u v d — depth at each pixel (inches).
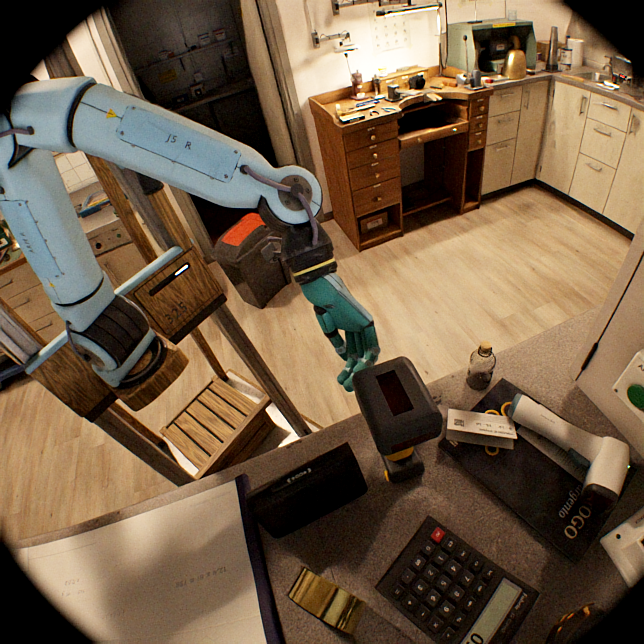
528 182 110.47
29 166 14.72
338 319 18.91
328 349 78.53
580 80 76.77
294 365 77.17
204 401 58.69
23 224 16.02
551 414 18.93
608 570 14.15
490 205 106.37
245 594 16.51
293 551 17.86
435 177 110.58
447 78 91.59
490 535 16.66
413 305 83.07
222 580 17.11
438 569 15.68
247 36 92.87
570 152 90.00
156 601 16.69
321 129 90.18
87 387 29.02
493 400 21.35
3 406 85.29
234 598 16.43
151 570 17.87
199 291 35.40
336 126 76.98
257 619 15.63
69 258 18.96
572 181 93.54
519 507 16.98
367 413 14.61
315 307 18.57
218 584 17.00
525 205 103.35
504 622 13.18
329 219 116.52
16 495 65.49
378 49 86.69
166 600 16.69
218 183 14.78
